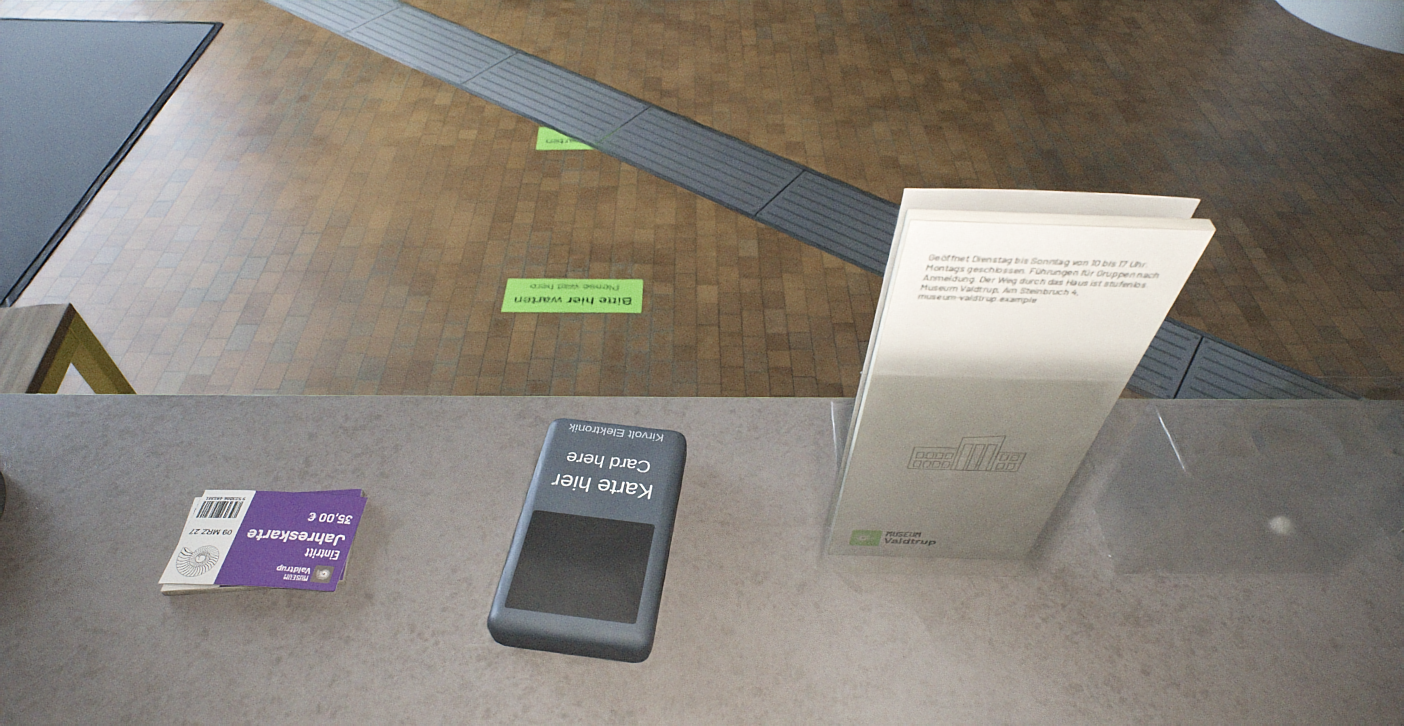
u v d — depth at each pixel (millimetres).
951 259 291
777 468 475
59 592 416
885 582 431
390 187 2444
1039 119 2765
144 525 441
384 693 388
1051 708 391
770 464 477
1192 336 2124
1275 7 3341
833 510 434
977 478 384
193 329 2058
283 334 2055
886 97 2829
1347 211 2482
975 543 425
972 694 394
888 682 397
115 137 2564
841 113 2758
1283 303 2215
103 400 495
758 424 496
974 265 292
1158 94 2888
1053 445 365
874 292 2203
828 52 3017
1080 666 404
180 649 399
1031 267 293
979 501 398
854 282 2226
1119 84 2925
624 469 443
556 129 2654
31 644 398
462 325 2089
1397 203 2513
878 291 2206
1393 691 400
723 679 396
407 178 2474
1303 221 2446
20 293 2123
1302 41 3162
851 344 2079
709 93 2818
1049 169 2583
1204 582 435
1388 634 419
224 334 2050
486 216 2368
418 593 420
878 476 385
